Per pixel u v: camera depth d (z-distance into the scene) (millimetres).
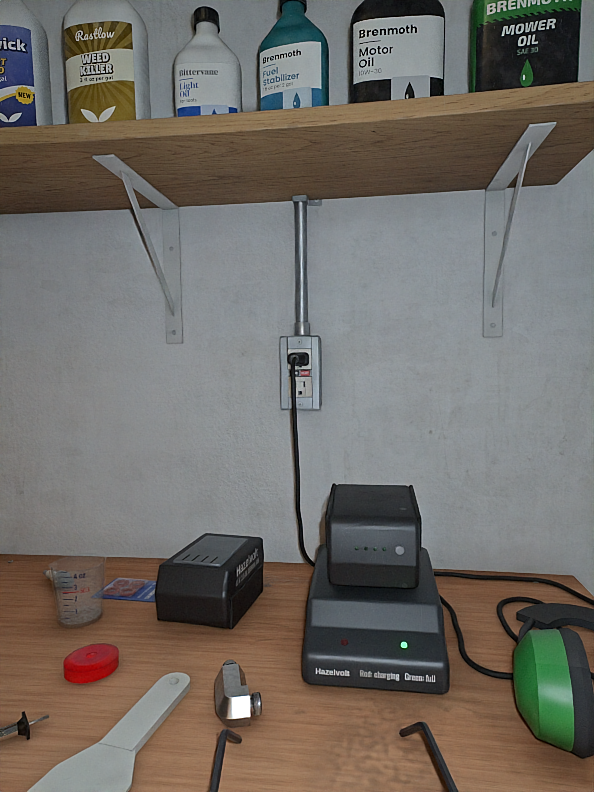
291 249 786
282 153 605
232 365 809
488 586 720
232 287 802
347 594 542
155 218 811
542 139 576
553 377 748
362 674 489
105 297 829
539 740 434
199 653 563
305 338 745
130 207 805
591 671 527
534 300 746
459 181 709
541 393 752
